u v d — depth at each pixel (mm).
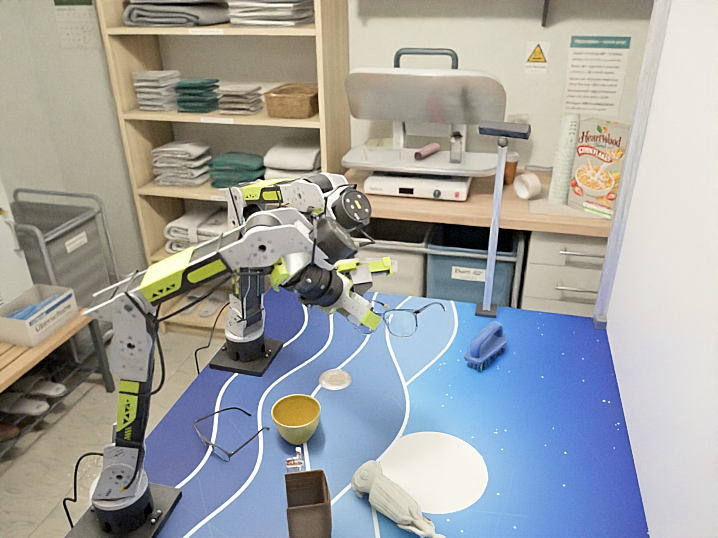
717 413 755
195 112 2521
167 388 2657
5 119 2846
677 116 1089
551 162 2533
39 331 2223
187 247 2843
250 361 1422
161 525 1006
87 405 2555
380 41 2489
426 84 2160
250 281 1319
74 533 983
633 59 2276
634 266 1312
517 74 2409
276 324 1602
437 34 2419
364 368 1418
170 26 2350
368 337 1539
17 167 2948
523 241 2153
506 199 2222
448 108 2238
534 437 1199
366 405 1296
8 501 2083
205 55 2706
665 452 949
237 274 799
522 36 2340
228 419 1259
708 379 799
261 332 1419
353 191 1006
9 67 2835
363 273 1035
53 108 3059
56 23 2836
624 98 2346
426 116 2298
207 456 1162
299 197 1052
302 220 843
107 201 3241
